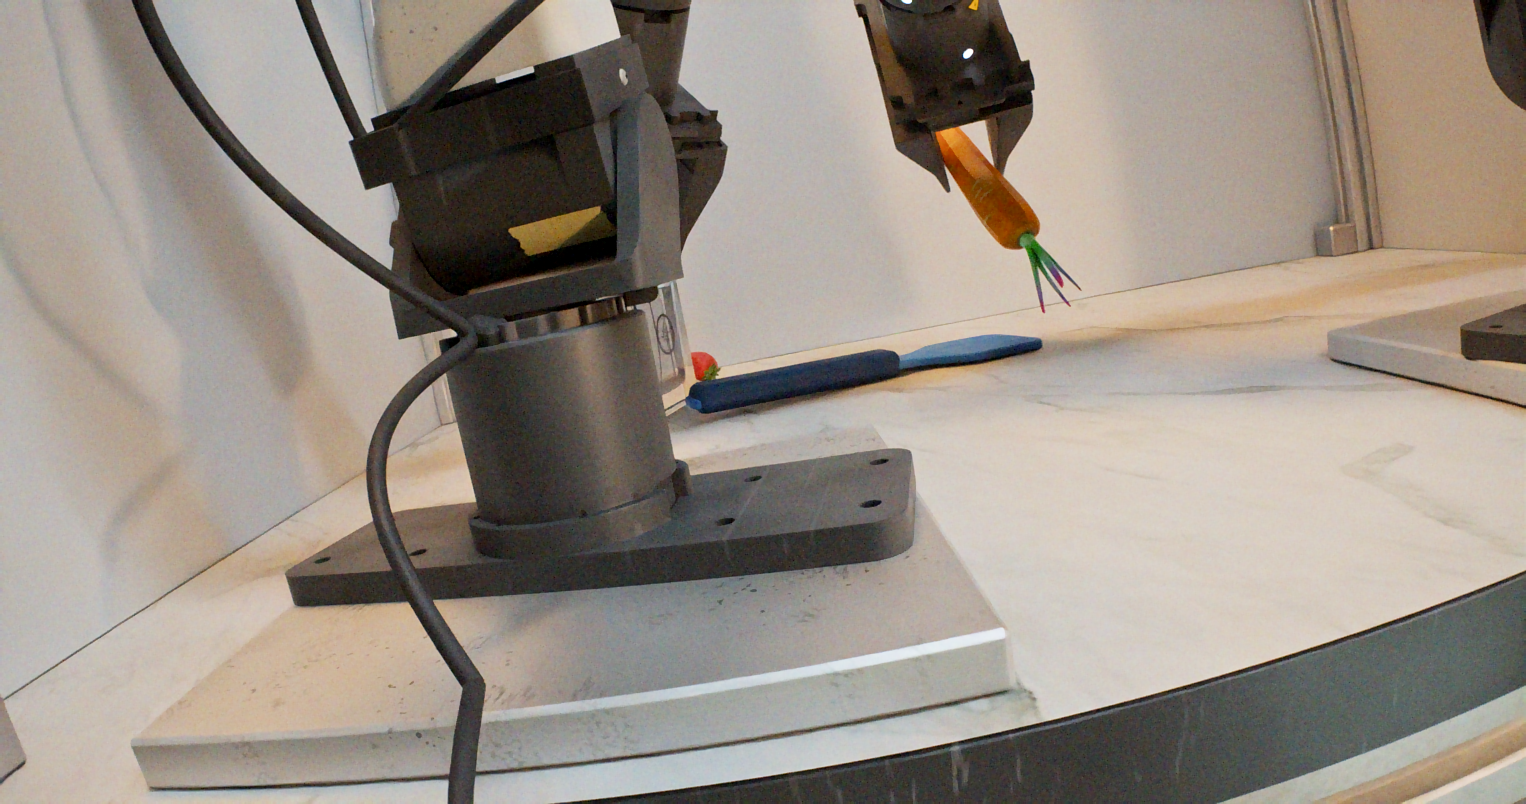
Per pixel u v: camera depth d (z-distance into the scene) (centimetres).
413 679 19.2
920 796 15.6
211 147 44.2
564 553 23.4
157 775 17.5
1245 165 70.9
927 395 46.8
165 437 37.1
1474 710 16.2
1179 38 69.3
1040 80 70.4
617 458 24.0
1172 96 70.2
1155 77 70.0
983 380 47.7
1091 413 36.1
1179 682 15.3
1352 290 51.3
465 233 25.1
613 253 25.8
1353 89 66.5
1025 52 70.1
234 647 27.1
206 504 39.4
